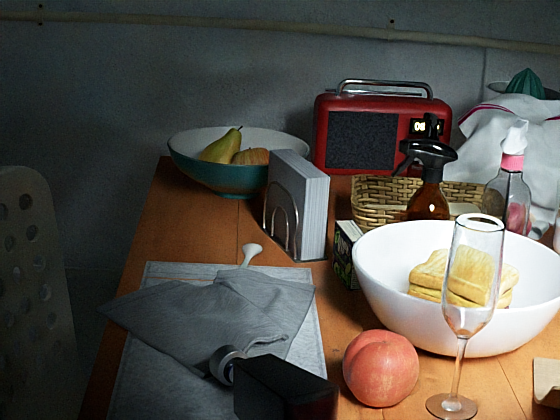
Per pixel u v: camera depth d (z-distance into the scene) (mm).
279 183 1354
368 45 1941
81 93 1956
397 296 995
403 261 1200
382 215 1350
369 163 1668
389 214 1348
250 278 1219
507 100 1541
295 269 1282
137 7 1898
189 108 1976
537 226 1451
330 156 1656
